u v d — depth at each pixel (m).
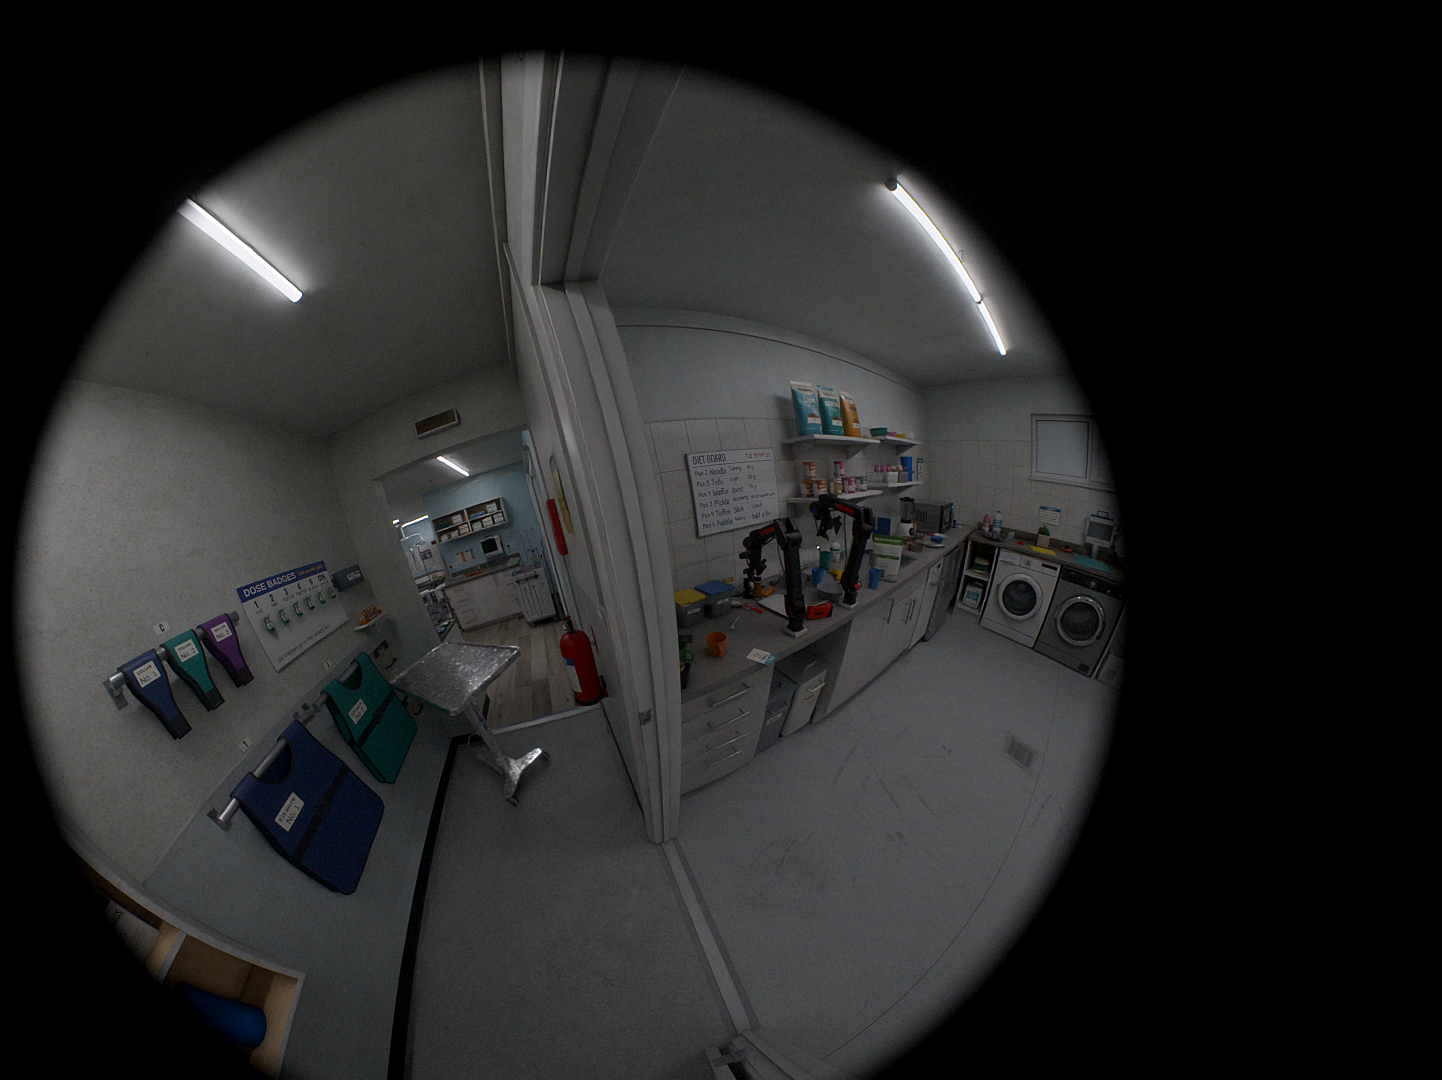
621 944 0.627
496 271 0.518
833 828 0.725
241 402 0.475
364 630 1.347
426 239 0.307
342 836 0.617
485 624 4.495
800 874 0.631
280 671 0.716
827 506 0.903
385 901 0.666
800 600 0.856
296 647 0.821
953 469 1.102
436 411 1.227
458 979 0.502
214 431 0.417
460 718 1.942
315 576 1.014
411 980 0.456
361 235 0.208
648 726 0.683
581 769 1.599
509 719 2.224
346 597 1.245
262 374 0.441
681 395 1.036
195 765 0.280
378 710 1.140
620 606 0.560
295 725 0.646
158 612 0.269
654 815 0.890
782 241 0.314
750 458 1.168
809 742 1.200
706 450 1.145
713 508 1.240
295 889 0.372
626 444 0.440
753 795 1.082
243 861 0.276
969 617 1.104
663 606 0.562
